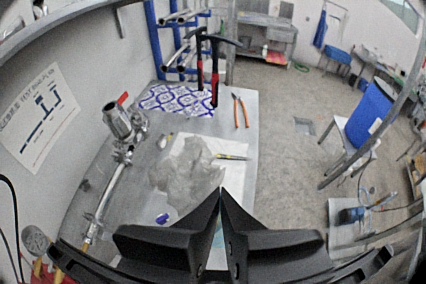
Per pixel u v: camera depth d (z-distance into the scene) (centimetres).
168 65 91.5
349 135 103.1
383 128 51.8
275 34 230.2
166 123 67.5
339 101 208.5
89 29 40.3
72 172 44.6
